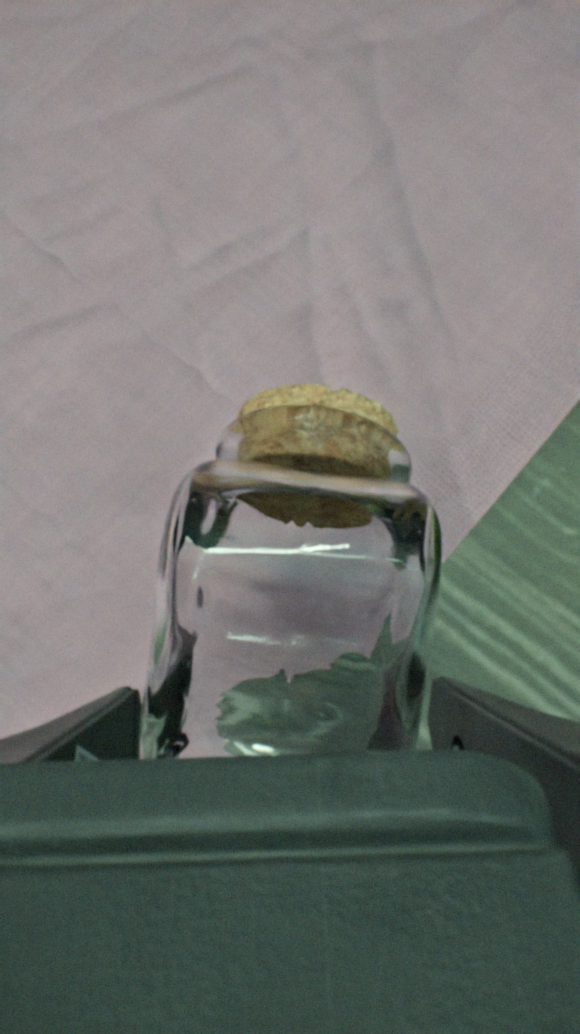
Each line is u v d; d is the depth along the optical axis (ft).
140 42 0.960
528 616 0.813
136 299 0.885
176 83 0.948
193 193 0.916
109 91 0.944
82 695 0.792
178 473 0.843
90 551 0.824
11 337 0.876
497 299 0.887
